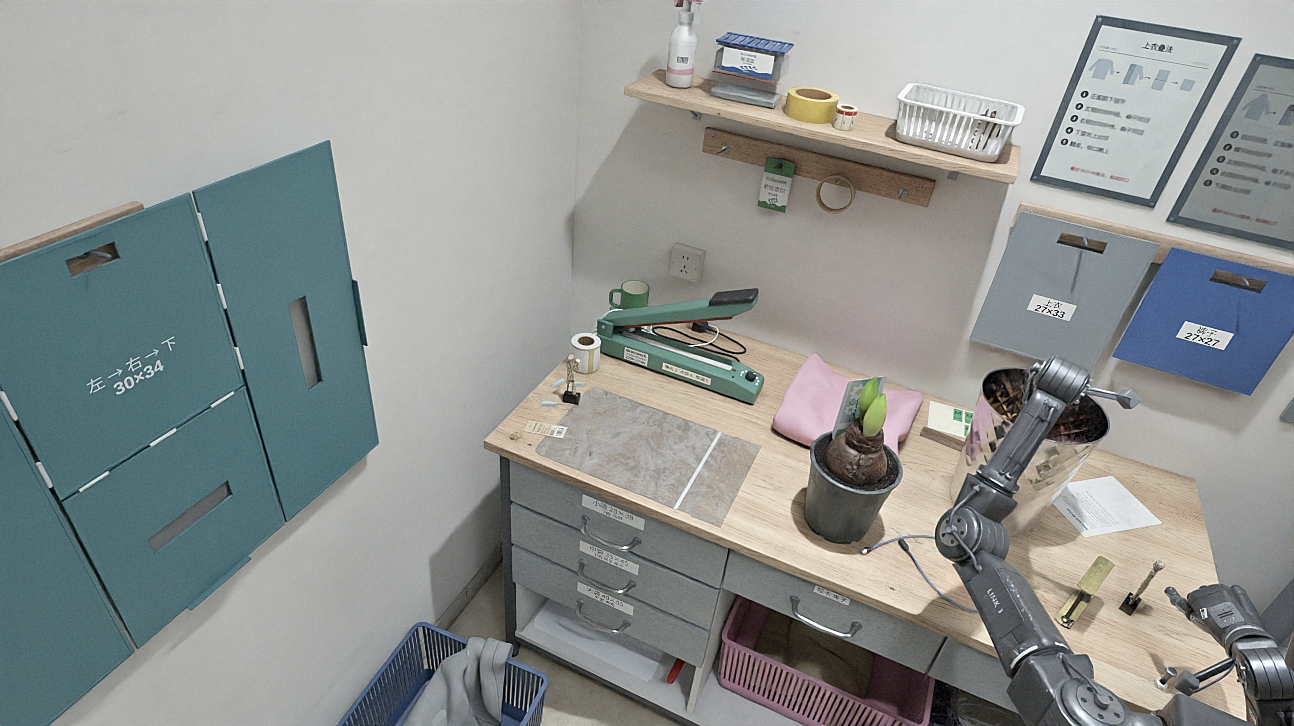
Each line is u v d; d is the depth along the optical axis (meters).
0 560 0.909
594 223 2.117
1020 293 1.683
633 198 2.023
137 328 0.980
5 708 0.975
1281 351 1.560
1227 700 1.296
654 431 1.732
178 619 1.246
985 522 1.189
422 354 1.657
